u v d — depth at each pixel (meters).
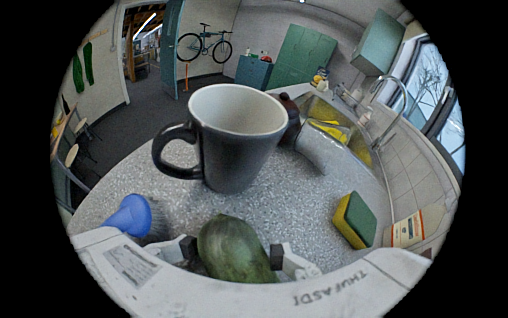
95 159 0.520
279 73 1.959
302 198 0.153
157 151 0.060
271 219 0.124
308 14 1.115
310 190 0.165
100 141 0.672
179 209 0.100
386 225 0.143
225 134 0.057
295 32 1.293
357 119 0.741
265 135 0.064
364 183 0.219
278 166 0.179
